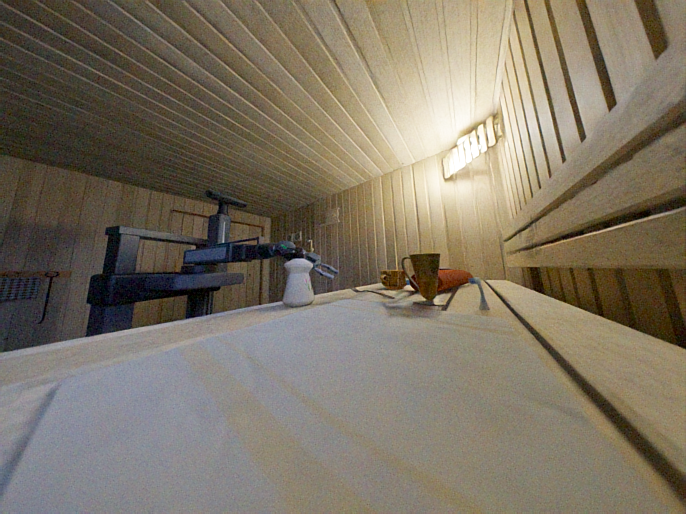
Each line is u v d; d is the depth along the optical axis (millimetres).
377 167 1345
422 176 1235
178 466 66
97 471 64
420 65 670
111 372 127
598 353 148
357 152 1159
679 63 135
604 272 312
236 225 2281
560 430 77
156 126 927
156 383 113
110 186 1458
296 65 659
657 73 150
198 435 78
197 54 621
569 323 225
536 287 614
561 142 393
